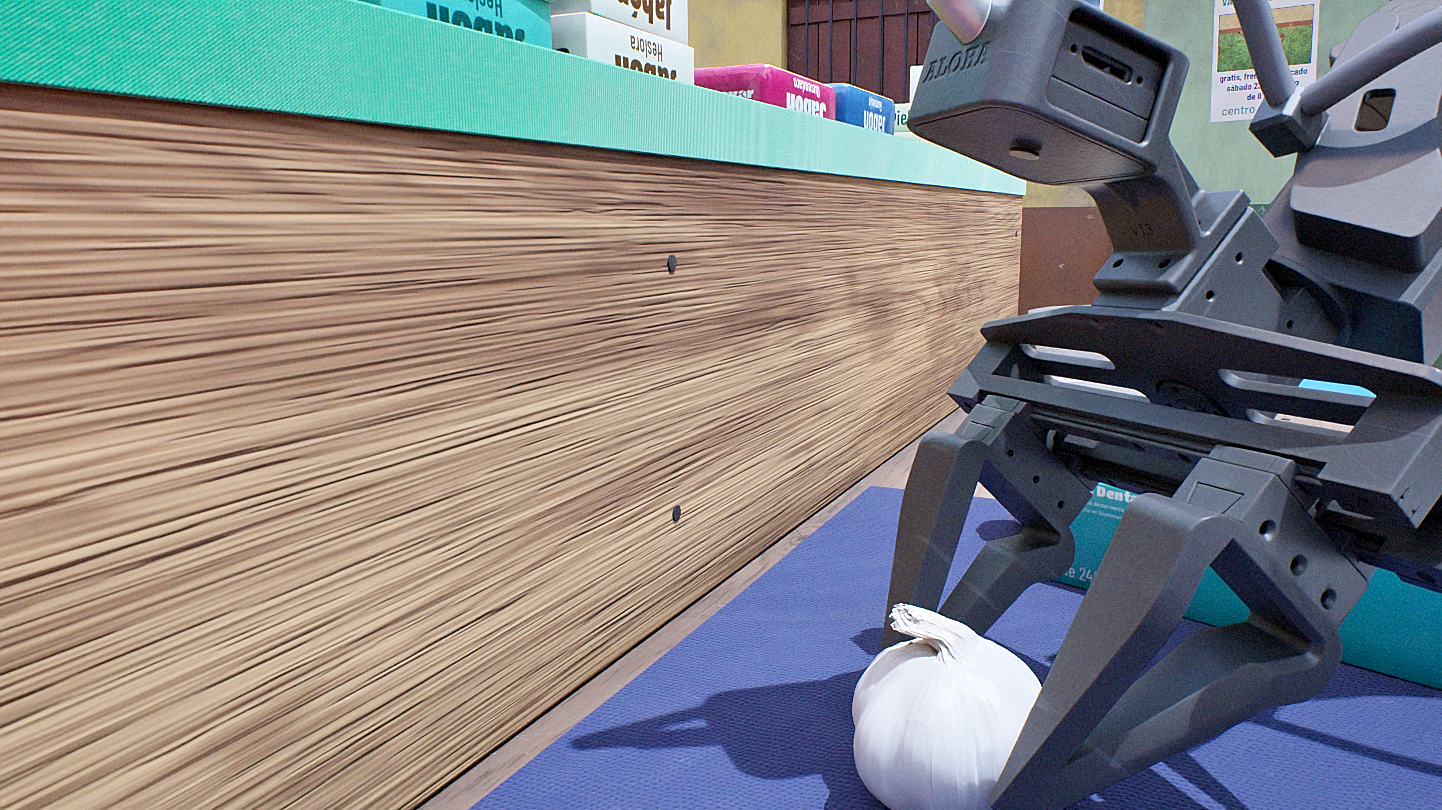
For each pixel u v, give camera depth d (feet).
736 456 1.350
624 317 1.067
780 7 14.680
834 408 1.697
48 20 0.522
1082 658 0.692
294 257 0.679
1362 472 0.617
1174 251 0.788
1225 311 0.789
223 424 0.638
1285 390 0.735
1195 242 0.771
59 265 0.541
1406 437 0.611
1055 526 0.956
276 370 0.672
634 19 1.377
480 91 0.828
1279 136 0.822
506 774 0.883
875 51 14.417
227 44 0.616
